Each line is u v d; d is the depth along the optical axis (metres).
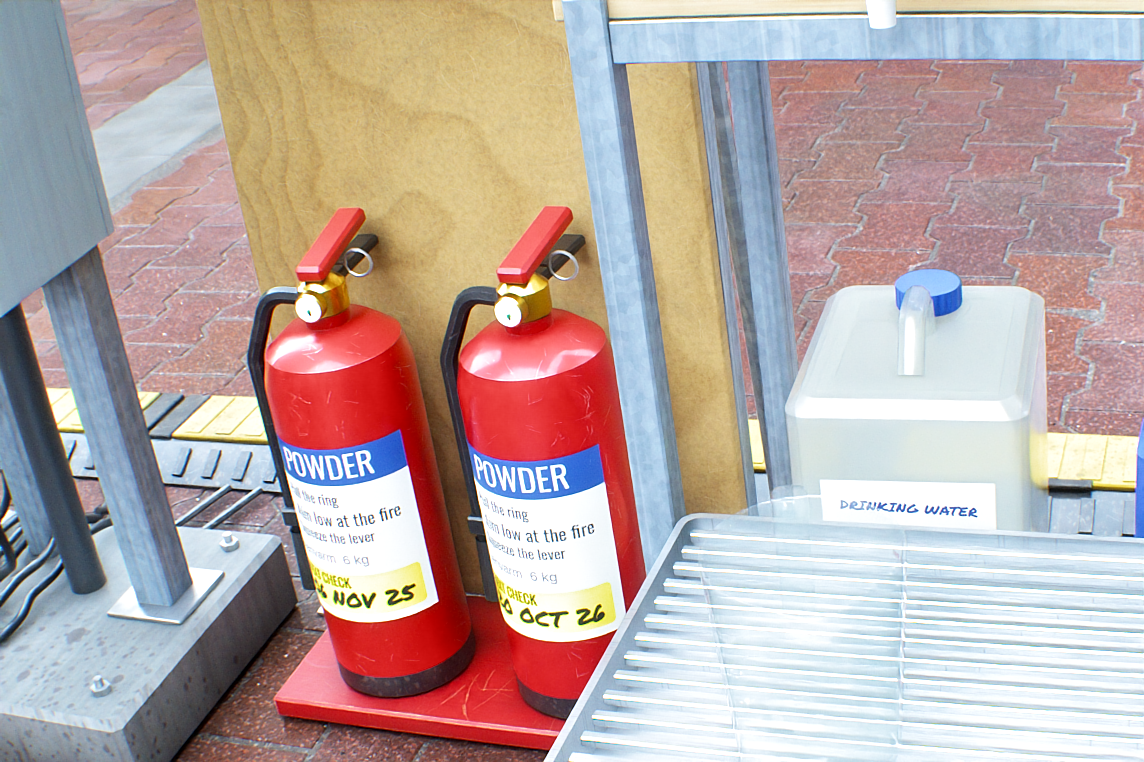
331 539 1.665
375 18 1.598
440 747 1.725
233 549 1.918
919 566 1.210
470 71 1.596
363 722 1.752
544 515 1.573
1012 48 1.062
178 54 4.467
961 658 1.108
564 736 1.079
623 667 1.174
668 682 1.126
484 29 1.571
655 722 1.088
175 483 2.281
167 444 2.322
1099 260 2.584
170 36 4.681
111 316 1.692
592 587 1.616
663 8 1.123
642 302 1.231
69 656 1.759
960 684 1.085
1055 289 2.507
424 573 1.703
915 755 1.038
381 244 1.722
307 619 1.959
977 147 3.072
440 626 1.738
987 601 1.160
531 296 1.528
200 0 1.644
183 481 2.279
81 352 1.677
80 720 1.659
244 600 1.867
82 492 2.301
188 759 1.746
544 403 1.522
